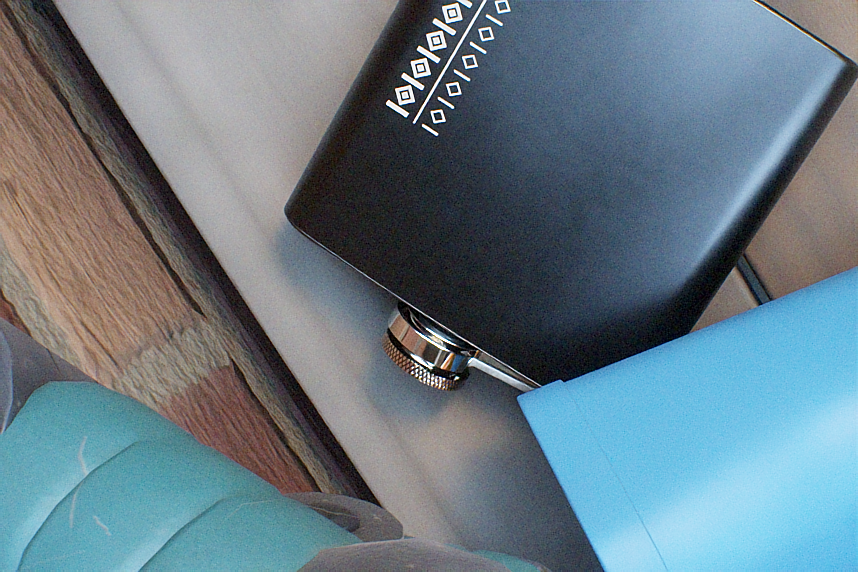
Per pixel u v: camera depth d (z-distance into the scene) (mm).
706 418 216
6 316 236
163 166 292
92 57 290
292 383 335
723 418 214
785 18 230
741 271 282
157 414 71
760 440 209
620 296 251
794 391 213
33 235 260
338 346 293
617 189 245
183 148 290
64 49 321
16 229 255
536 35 241
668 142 240
